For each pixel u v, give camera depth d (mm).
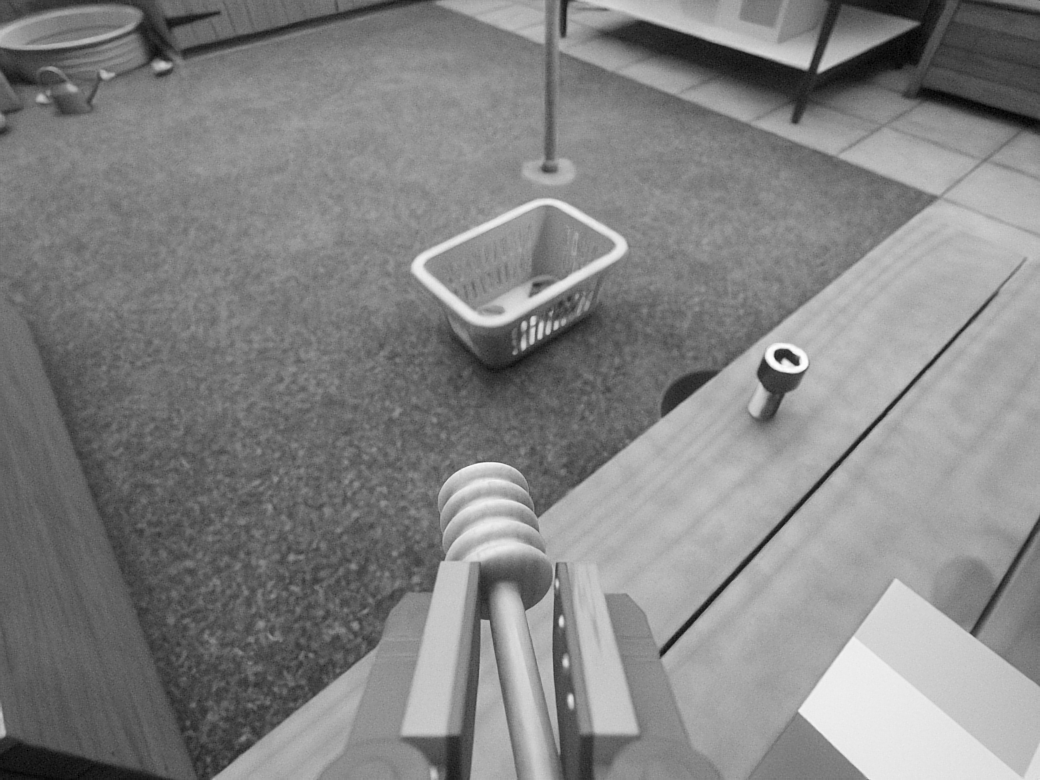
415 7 3945
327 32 3607
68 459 1341
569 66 3168
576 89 2943
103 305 1821
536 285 1823
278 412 1515
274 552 1247
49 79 3038
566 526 364
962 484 382
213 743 1007
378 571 1216
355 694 300
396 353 1660
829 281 1862
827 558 348
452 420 1490
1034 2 2376
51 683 744
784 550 352
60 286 1890
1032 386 440
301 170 2403
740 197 2217
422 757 57
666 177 2329
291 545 1259
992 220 2090
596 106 2805
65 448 1369
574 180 2321
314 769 278
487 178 2340
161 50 3416
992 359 459
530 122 2692
